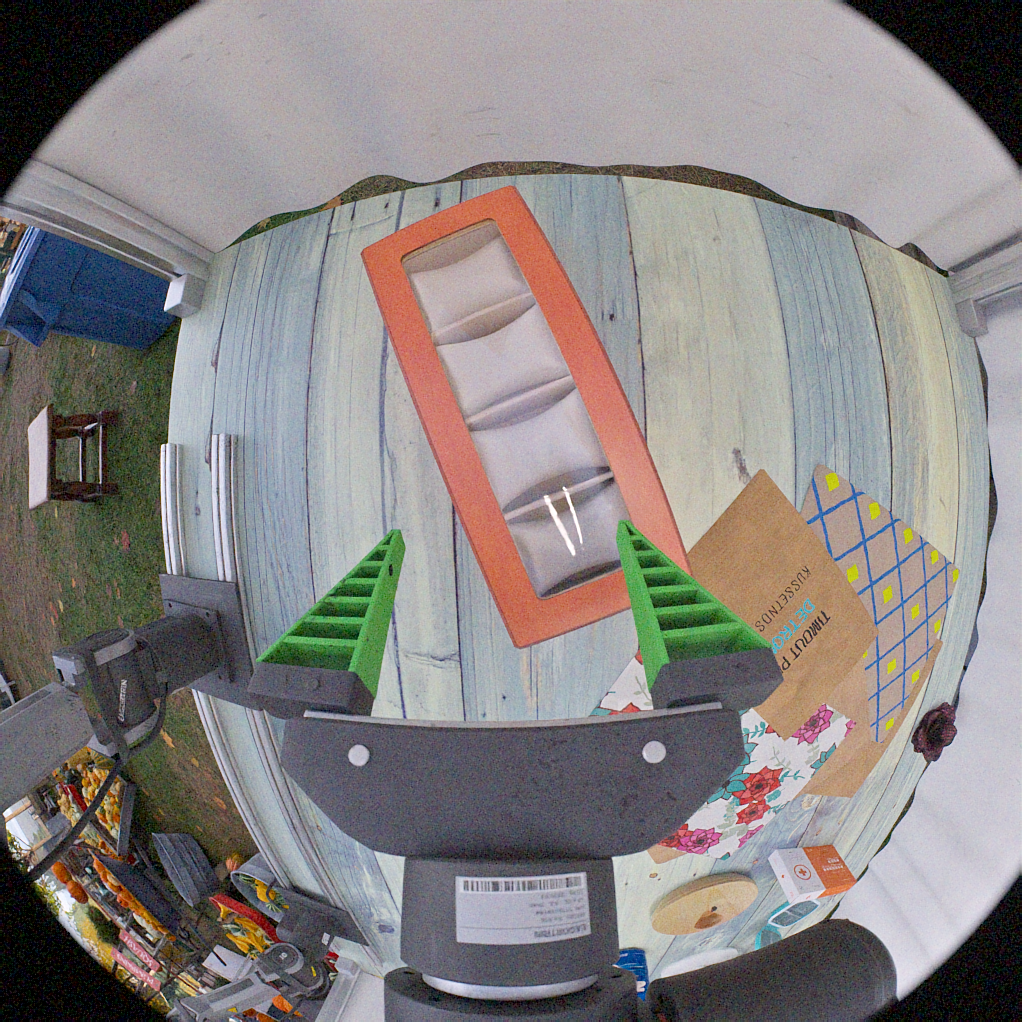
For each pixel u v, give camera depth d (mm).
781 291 275
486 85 179
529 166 945
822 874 262
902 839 278
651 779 79
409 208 295
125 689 192
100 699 159
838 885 234
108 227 146
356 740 88
